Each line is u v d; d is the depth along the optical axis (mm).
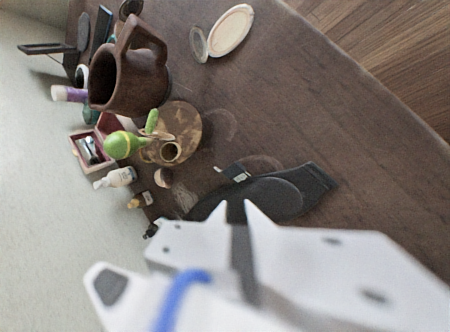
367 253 58
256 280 58
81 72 532
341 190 178
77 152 465
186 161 334
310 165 188
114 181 427
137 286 73
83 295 345
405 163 141
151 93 274
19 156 423
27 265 323
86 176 498
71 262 364
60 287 332
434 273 143
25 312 288
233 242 84
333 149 175
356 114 156
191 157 322
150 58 250
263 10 185
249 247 76
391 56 437
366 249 59
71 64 603
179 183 366
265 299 52
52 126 527
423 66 404
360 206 170
